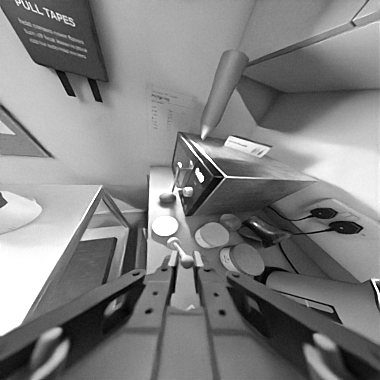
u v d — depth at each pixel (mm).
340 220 312
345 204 321
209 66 375
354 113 309
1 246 257
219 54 356
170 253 310
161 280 63
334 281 205
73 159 587
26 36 260
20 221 293
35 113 403
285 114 469
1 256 244
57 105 395
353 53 191
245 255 274
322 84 320
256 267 256
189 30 308
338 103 335
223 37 328
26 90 352
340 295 176
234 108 504
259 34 269
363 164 296
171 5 273
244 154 402
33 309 204
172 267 82
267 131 543
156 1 266
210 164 260
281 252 383
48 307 520
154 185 544
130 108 439
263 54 260
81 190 438
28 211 309
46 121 429
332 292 185
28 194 378
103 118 452
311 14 181
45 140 486
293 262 361
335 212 316
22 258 248
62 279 601
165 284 54
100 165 650
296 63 255
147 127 511
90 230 912
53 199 381
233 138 421
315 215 345
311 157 393
